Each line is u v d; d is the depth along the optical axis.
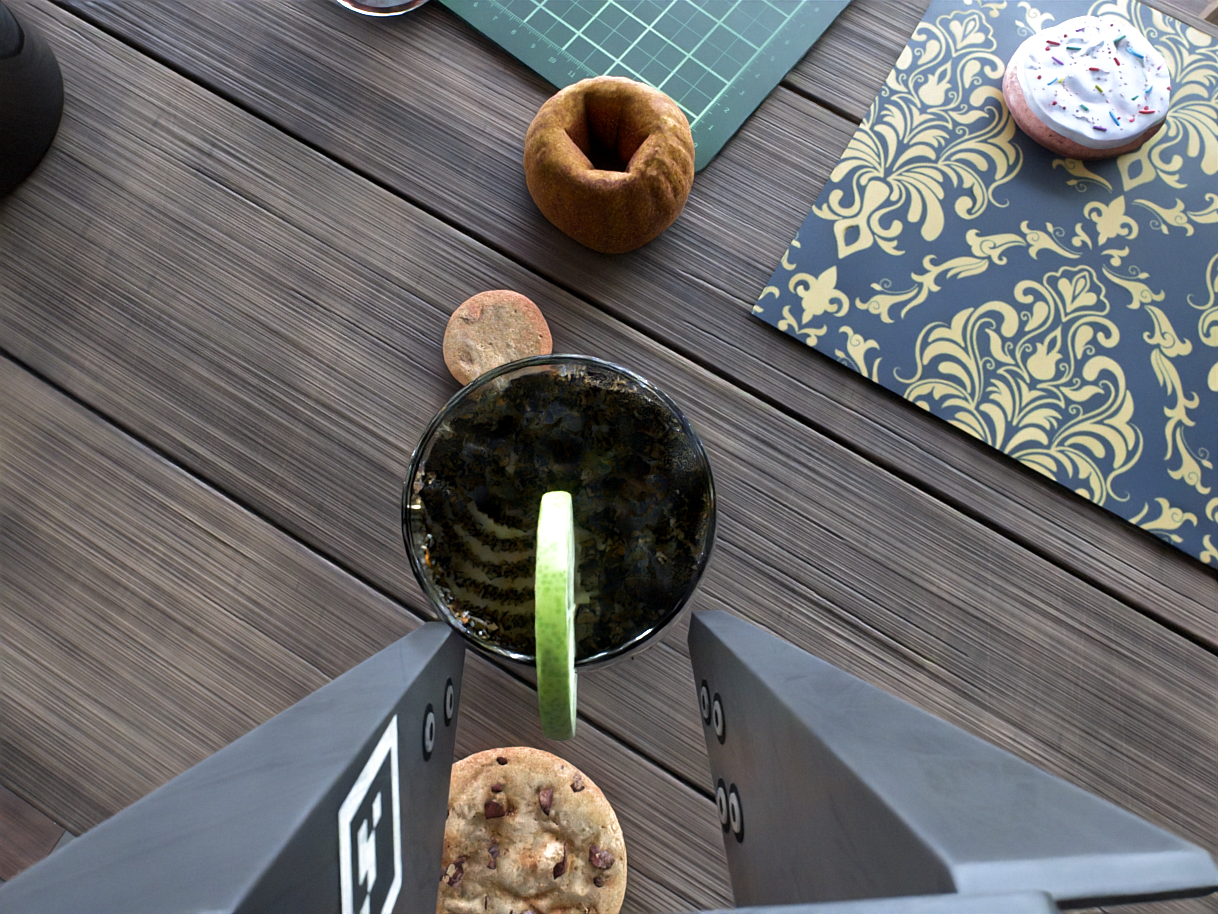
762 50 0.342
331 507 0.296
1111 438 0.305
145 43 0.342
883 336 0.313
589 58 0.340
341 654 0.283
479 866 0.258
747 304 0.318
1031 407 0.307
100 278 0.316
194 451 0.300
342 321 0.314
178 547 0.291
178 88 0.337
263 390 0.306
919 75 0.342
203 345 0.310
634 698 0.282
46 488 0.296
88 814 0.270
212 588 0.288
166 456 0.306
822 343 0.312
